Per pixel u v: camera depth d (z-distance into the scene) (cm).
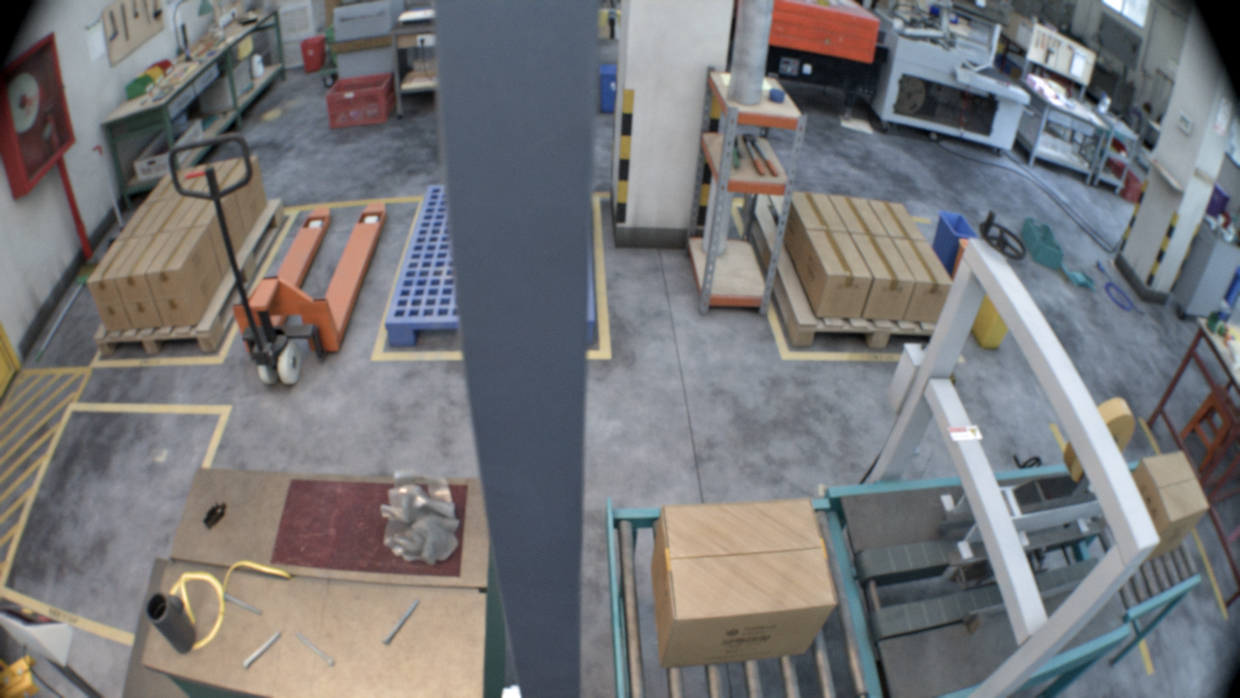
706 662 135.5
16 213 243.1
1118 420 110.3
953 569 156.4
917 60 466.5
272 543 135.0
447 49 29.6
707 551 129.6
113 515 210.0
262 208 347.0
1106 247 441.1
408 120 466.2
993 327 307.1
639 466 254.0
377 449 250.8
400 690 116.0
